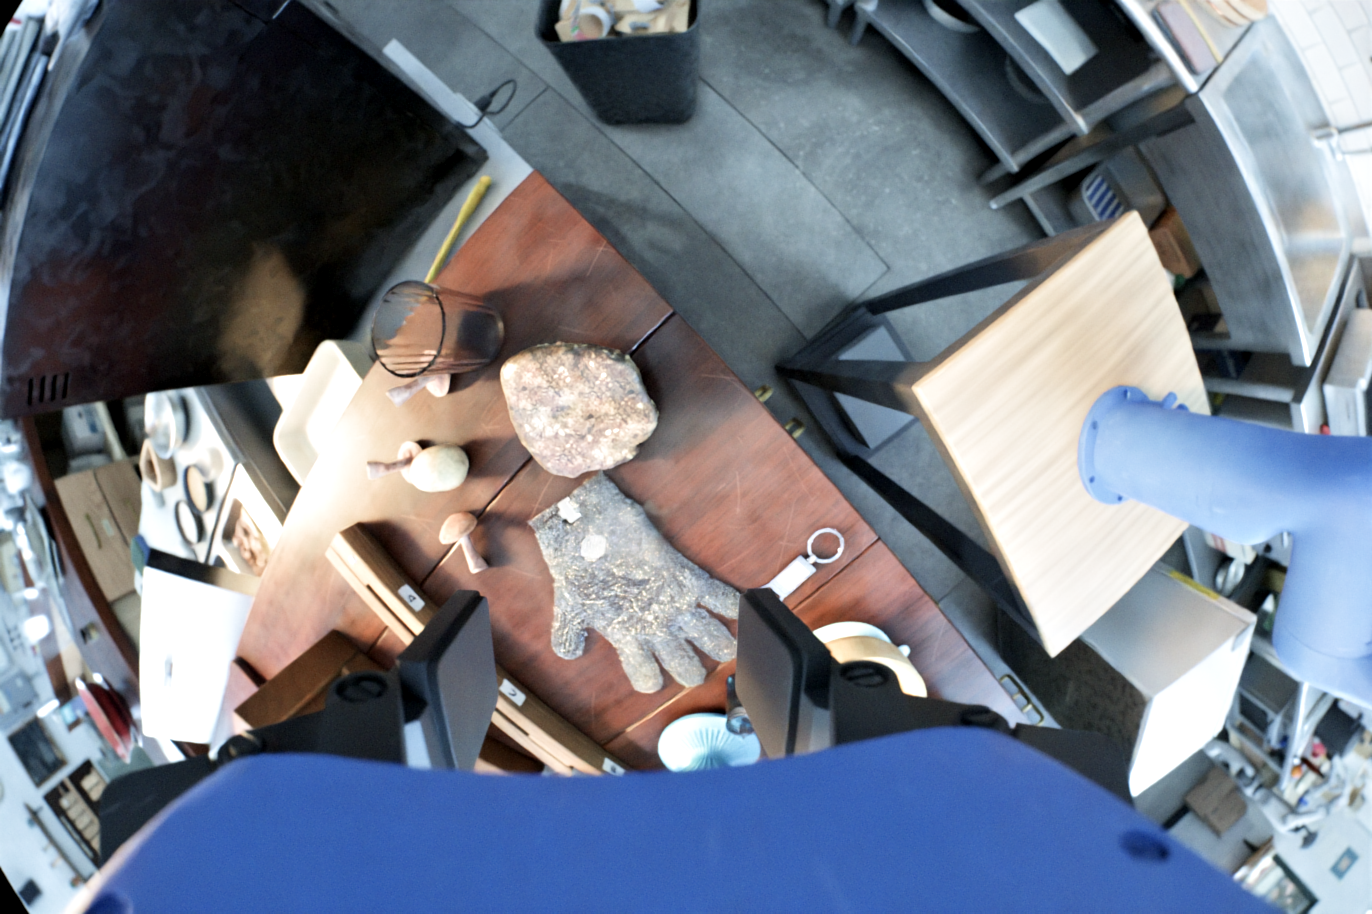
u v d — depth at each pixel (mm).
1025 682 1406
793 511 387
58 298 119
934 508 1500
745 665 107
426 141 428
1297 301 475
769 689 90
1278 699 1080
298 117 255
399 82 321
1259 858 1111
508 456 377
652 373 364
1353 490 107
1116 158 1008
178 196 194
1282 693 1077
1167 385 365
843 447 1316
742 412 371
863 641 368
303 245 386
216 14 111
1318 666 120
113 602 528
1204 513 238
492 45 1157
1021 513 391
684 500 385
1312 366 522
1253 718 1329
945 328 1378
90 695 357
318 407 569
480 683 88
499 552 395
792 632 87
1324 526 127
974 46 977
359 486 383
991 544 443
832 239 1325
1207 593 865
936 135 1243
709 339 1389
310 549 398
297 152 285
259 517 549
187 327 293
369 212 444
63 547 425
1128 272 342
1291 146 444
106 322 184
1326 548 125
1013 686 1677
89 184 102
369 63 272
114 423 871
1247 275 567
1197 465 243
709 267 1344
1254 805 1535
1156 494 292
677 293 1360
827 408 1282
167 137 147
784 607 101
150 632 351
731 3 1143
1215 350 1012
